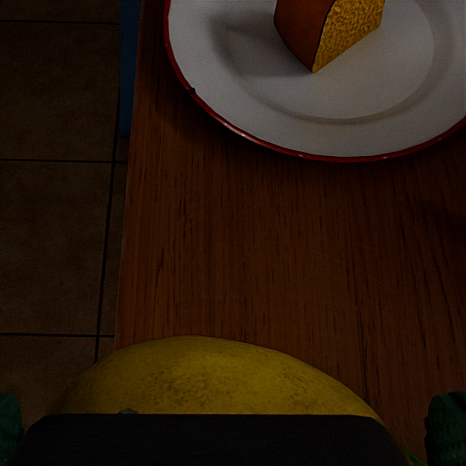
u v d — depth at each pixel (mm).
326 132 446
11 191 1346
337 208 436
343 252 422
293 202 437
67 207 1332
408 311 406
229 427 70
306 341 398
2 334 1222
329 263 419
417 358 394
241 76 475
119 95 1452
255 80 474
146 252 421
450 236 428
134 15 1165
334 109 464
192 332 399
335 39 466
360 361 393
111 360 191
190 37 478
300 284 413
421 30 495
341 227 430
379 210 435
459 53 476
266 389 178
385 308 407
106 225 1317
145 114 465
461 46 479
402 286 413
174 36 476
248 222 431
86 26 1530
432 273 417
